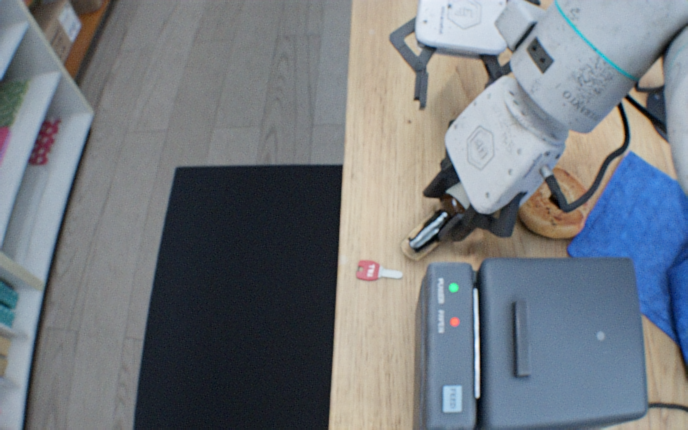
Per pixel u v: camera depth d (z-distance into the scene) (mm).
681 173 244
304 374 1416
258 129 1808
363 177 620
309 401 1381
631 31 314
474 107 482
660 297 511
